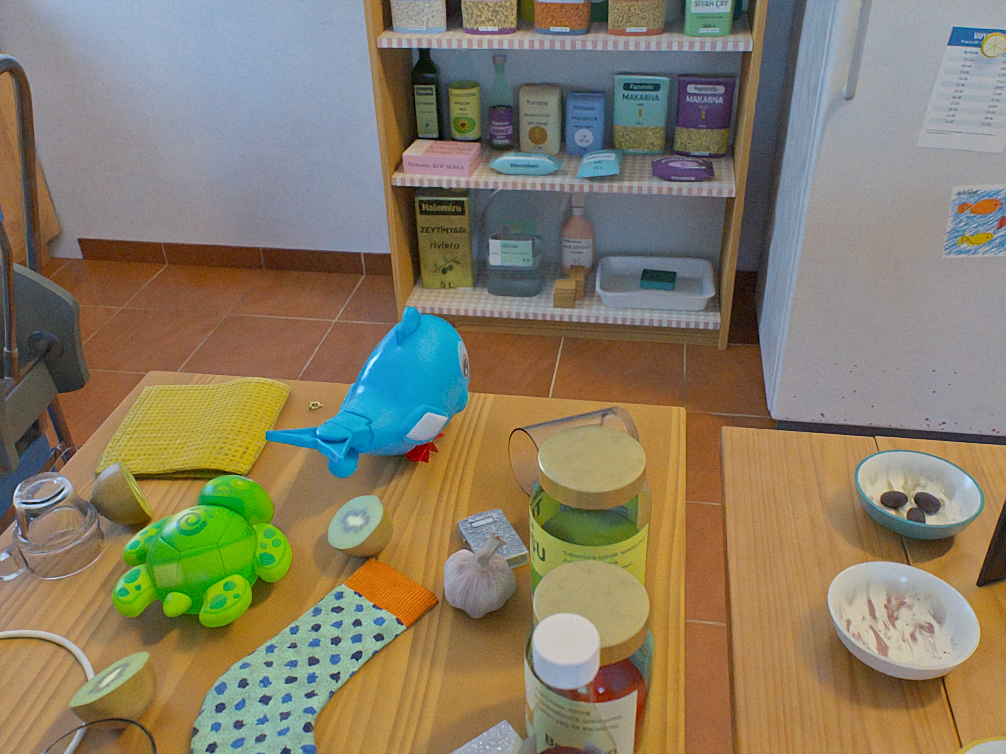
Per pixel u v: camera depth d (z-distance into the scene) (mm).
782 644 712
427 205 2484
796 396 2049
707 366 2398
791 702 669
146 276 2928
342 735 633
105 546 797
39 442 1536
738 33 2100
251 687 654
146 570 733
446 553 776
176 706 657
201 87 2657
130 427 922
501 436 910
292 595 742
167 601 697
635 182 2277
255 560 727
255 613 727
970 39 1606
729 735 1489
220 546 708
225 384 977
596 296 2565
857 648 668
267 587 750
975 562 779
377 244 2840
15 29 2657
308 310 2712
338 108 2623
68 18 2612
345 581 743
